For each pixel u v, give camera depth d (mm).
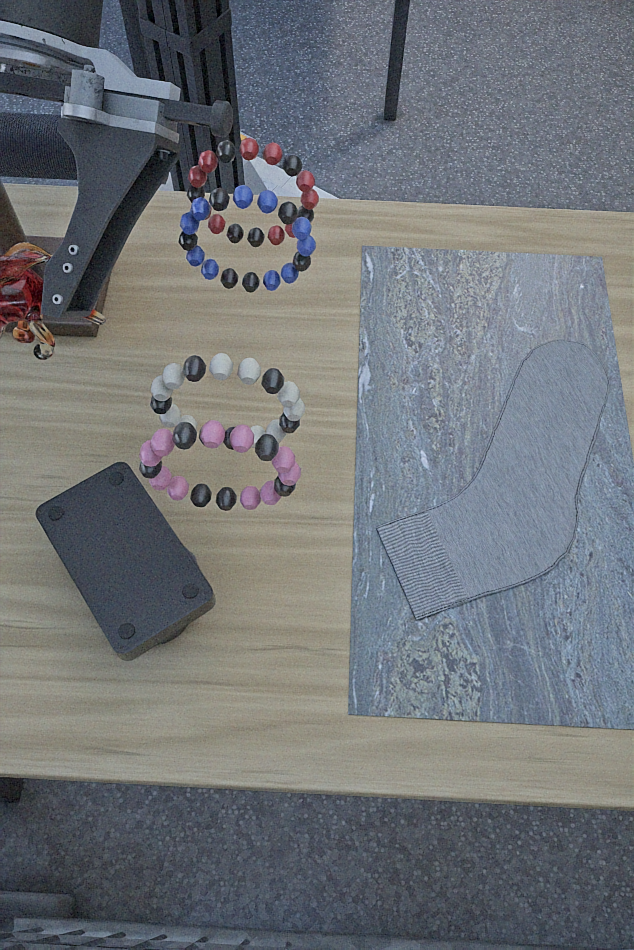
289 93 1882
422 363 614
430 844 1136
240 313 635
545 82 1914
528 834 1144
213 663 504
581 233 680
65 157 498
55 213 682
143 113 304
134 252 663
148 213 684
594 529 551
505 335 627
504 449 577
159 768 475
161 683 498
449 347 621
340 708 493
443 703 494
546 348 619
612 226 684
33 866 1116
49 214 682
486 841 1139
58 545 501
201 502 441
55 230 673
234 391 600
